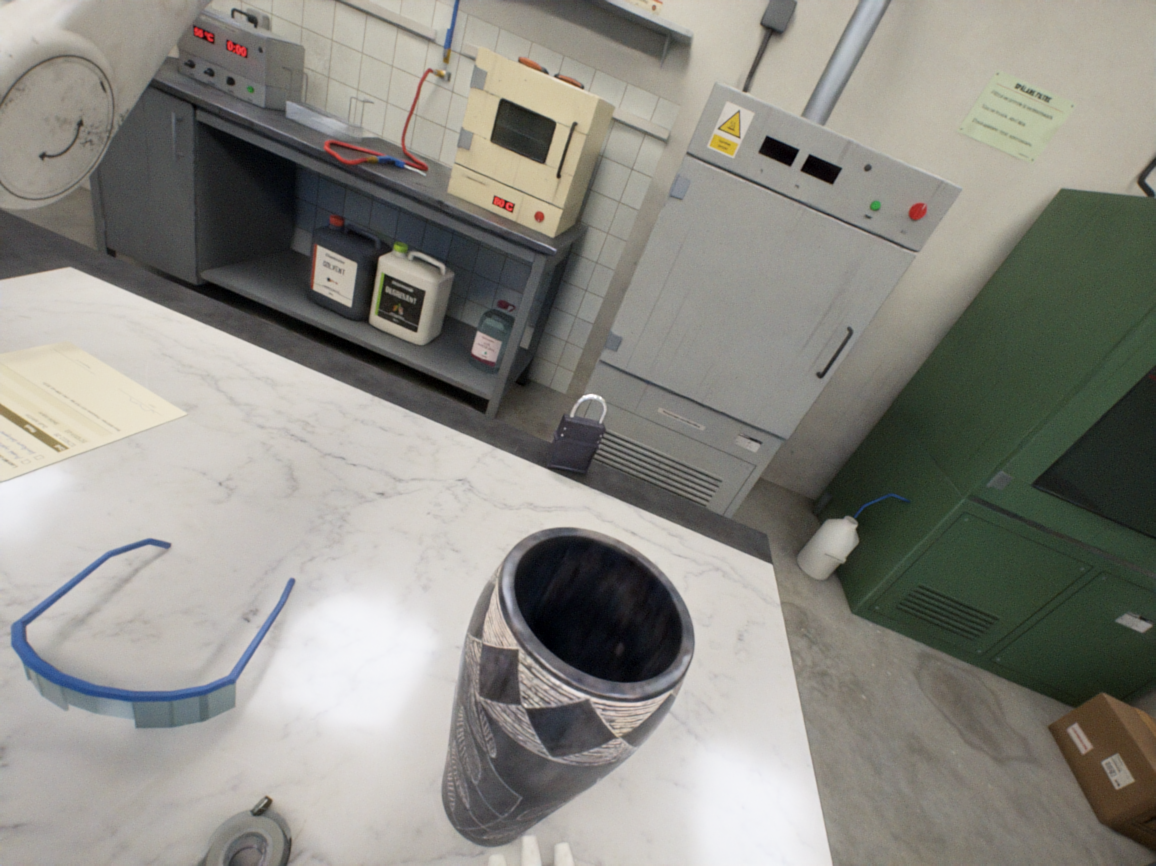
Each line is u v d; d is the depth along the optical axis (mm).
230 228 2430
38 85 222
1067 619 2126
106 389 659
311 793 402
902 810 1611
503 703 288
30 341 682
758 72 2199
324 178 2748
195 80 2164
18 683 394
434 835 408
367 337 2394
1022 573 2068
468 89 2430
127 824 354
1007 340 2085
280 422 722
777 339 1876
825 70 1949
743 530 909
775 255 1749
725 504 2273
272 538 571
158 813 364
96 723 391
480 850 410
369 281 2405
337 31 2421
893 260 1690
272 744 419
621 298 2748
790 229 1705
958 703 2092
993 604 2159
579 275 2731
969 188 2246
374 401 837
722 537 870
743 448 2133
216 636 470
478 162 2032
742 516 2663
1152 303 1574
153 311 826
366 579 570
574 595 406
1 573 451
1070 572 2027
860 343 2626
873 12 1824
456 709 346
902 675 2111
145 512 543
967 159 2201
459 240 2765
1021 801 1801
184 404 687
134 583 482
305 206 2839
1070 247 1969
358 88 2516
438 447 799
